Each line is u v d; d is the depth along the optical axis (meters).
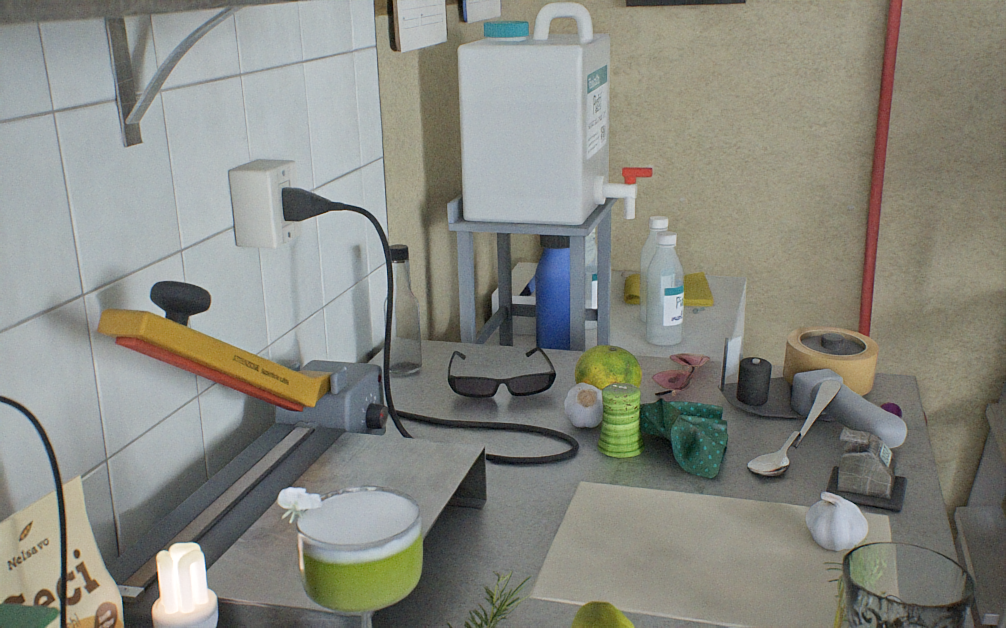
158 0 0.592
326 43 1.356
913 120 2.262
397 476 1.022
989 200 2.271
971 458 2.438
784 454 1.163
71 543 0.774
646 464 1.171
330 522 0.723
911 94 2.249
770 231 2.402
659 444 1.218
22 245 0.861
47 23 0.876
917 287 2.358
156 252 1.029
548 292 1.759
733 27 2.298
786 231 2.393
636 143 2.421
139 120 0.982
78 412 0.937
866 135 2.293
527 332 2.073
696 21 2.313
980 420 2.408
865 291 2.340
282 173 1.160
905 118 2.265
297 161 1.297
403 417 1.305
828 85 2.283
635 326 2.105
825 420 1.269
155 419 1.045
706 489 1.114
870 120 2.283
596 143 1.679
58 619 0.750
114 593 0.791
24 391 0.872
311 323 1.360
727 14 2.293
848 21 2.239
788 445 1.171
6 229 0.844
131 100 0.975
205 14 1.091
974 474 2.447
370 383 1.189
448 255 1.867
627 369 1.308
